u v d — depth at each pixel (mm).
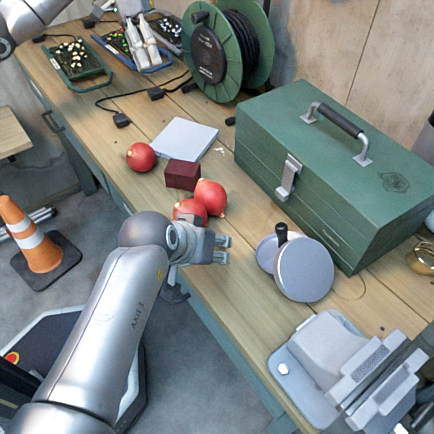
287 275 628
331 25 838
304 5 873
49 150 1728
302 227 749
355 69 842
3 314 1568
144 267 375
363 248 607
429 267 659
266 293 668
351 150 665
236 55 838
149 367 1421
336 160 648
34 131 1621
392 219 563
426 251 707
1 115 1425
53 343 1227
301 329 555
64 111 1034
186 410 1324
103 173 1004
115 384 300
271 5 958
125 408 1110
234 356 729
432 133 659
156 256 391
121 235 419
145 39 790
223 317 640
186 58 1013
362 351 478
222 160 896
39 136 1651
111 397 291
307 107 751
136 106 1045
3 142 1320
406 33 709
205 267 704
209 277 690
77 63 1094
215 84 966
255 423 1295
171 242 425
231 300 660
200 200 743
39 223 1865
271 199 812
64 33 1343
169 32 1218
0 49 697
